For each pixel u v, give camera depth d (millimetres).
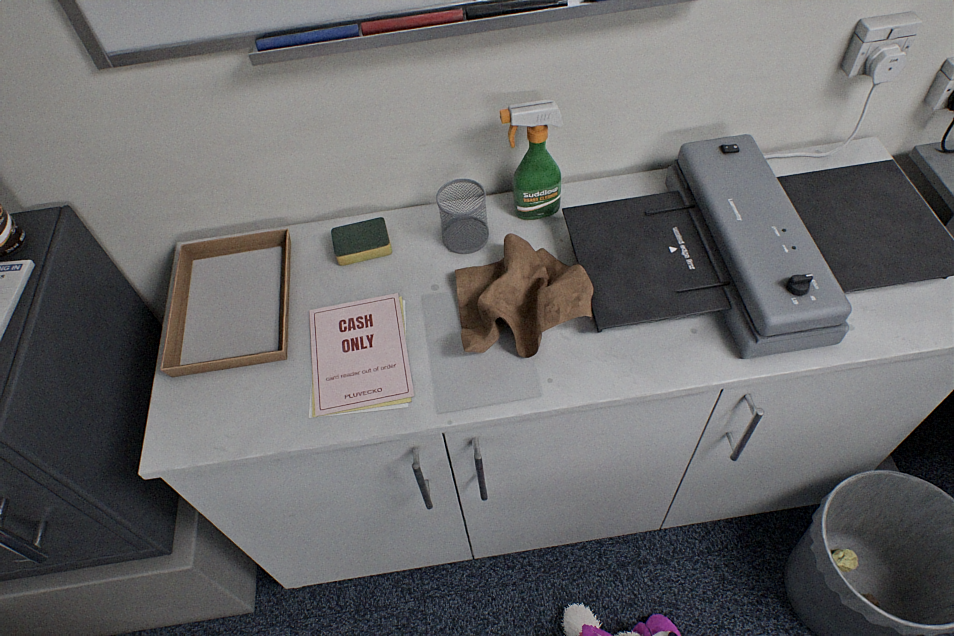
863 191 1114
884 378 1068
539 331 989
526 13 919
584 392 989
